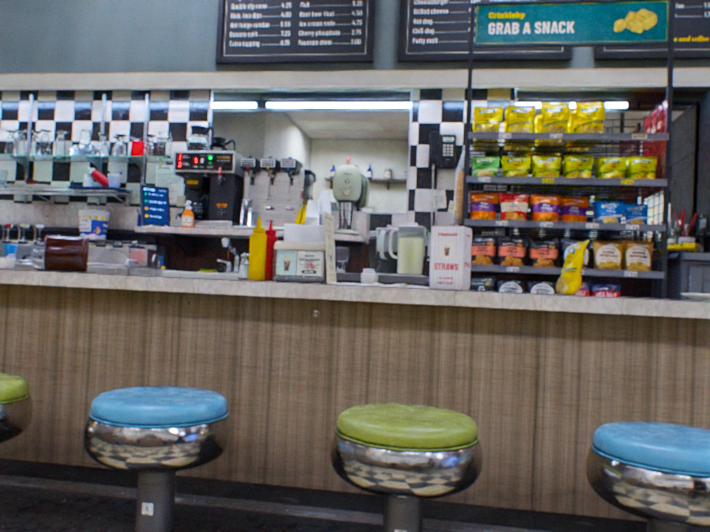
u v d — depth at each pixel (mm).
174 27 4242
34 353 2362
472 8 3646
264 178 4216
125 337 2307
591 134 3508
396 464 1558
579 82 3815
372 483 1578
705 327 1998
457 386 2113
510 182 3566
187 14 4230
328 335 2188
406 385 2140
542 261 3567
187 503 2221
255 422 2219
